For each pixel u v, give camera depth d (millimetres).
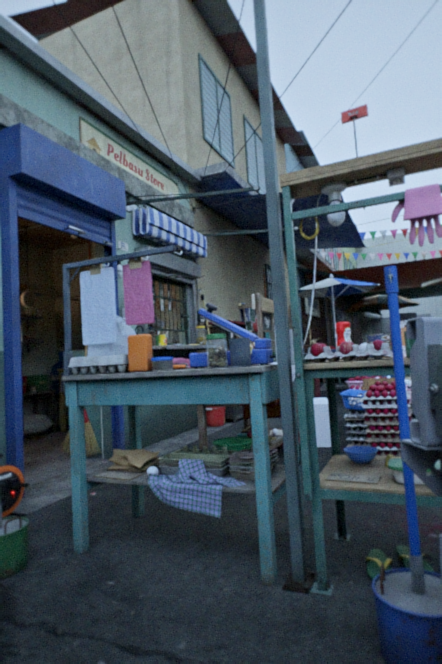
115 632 1256
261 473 1483
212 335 1582
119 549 1815
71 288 5809
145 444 3980
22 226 4915
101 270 1873
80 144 3428
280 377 1510
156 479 1750
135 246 4101
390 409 2790
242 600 1381
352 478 1460
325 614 1281
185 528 1998
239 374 1539
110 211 3468
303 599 1366
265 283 7778
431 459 731
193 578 1538
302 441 1412
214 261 5775
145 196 3962
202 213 5553
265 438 1494
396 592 1096
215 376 1577
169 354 4507
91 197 3264
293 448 1481
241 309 2683
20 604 1436
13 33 2749
